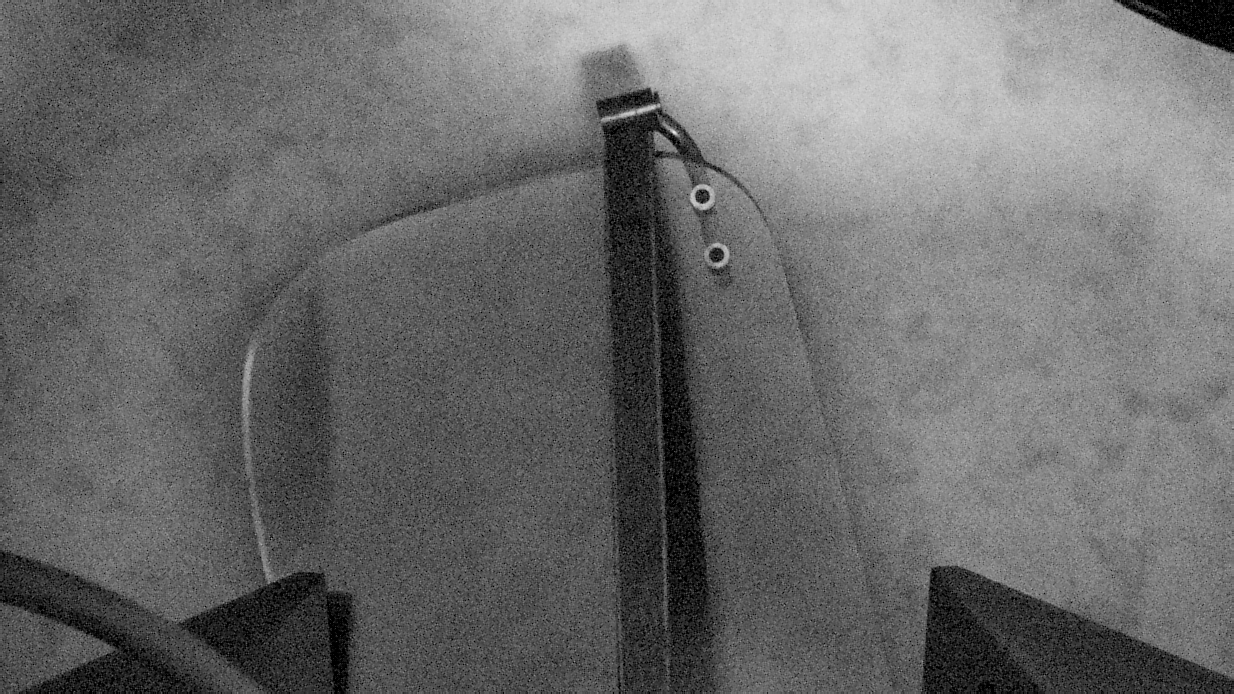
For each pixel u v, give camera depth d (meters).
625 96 0.149
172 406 0.155
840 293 0.156
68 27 0.158
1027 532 0.154
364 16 0.158
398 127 0.157
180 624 0.130
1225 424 0.154
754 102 0.157
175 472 0.154
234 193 0.157
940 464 0.154
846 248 0.156
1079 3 0.158
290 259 0.156
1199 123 0.157
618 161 0.148
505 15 0.158
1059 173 0.157
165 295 0.156
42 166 0.157
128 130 0.157
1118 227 0.156
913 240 0.156
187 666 0.112
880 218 0.156
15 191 0.157
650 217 0.147
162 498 0.154
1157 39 0.158
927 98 0.157
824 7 0.158
